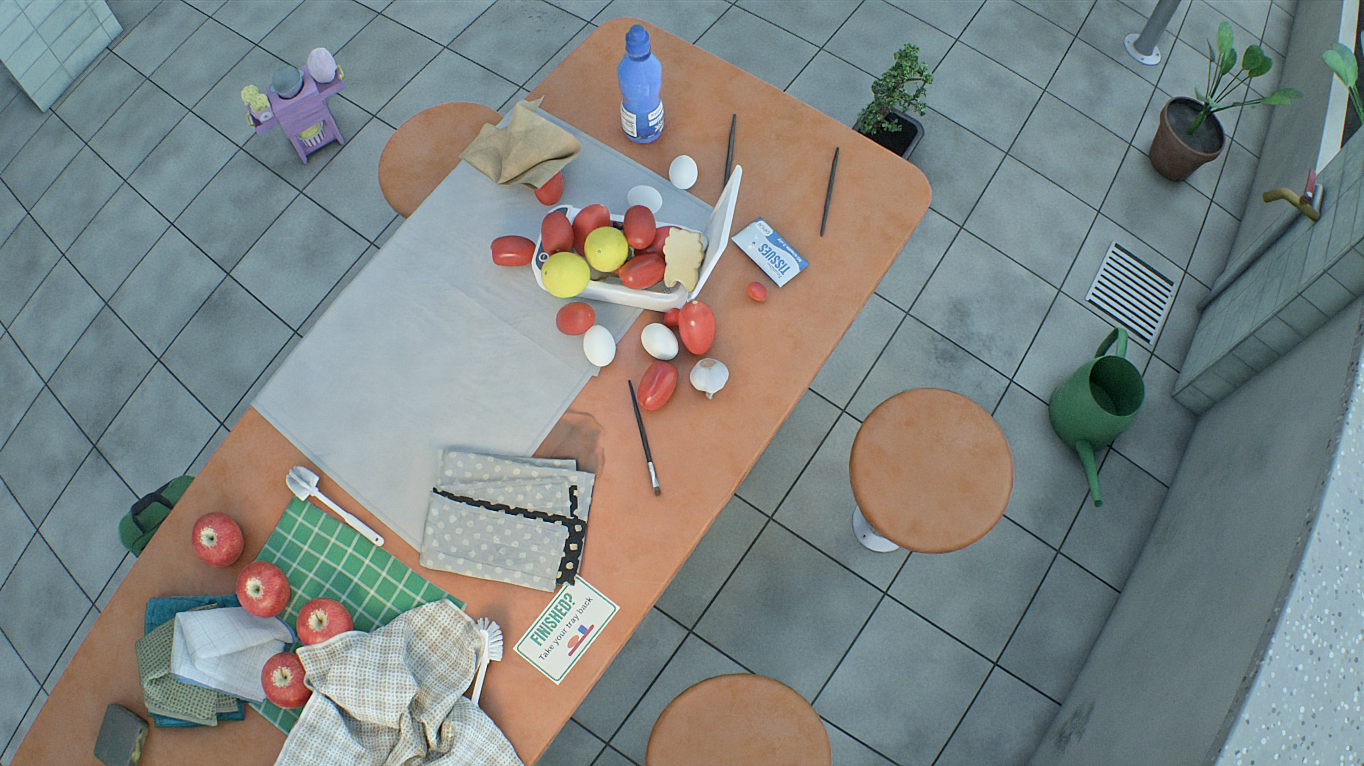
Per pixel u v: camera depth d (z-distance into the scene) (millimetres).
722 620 1849
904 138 2208
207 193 2248
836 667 1811
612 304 1285
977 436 1534
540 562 1130
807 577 1884
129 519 1524
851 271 1310
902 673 1804
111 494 1920
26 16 2102
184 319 2102
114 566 1852
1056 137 2328
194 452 1968
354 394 1232
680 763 1329
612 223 1301
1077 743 1541
